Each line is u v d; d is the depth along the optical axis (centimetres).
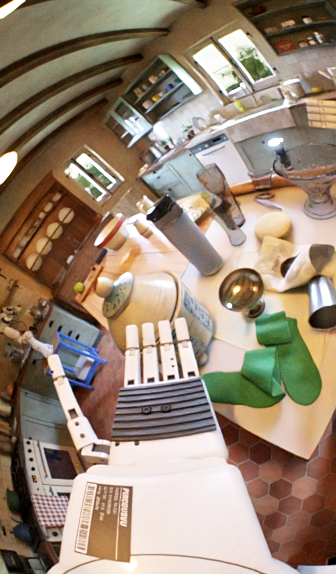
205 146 190.6
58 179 224.9
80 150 239.6
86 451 9.3
